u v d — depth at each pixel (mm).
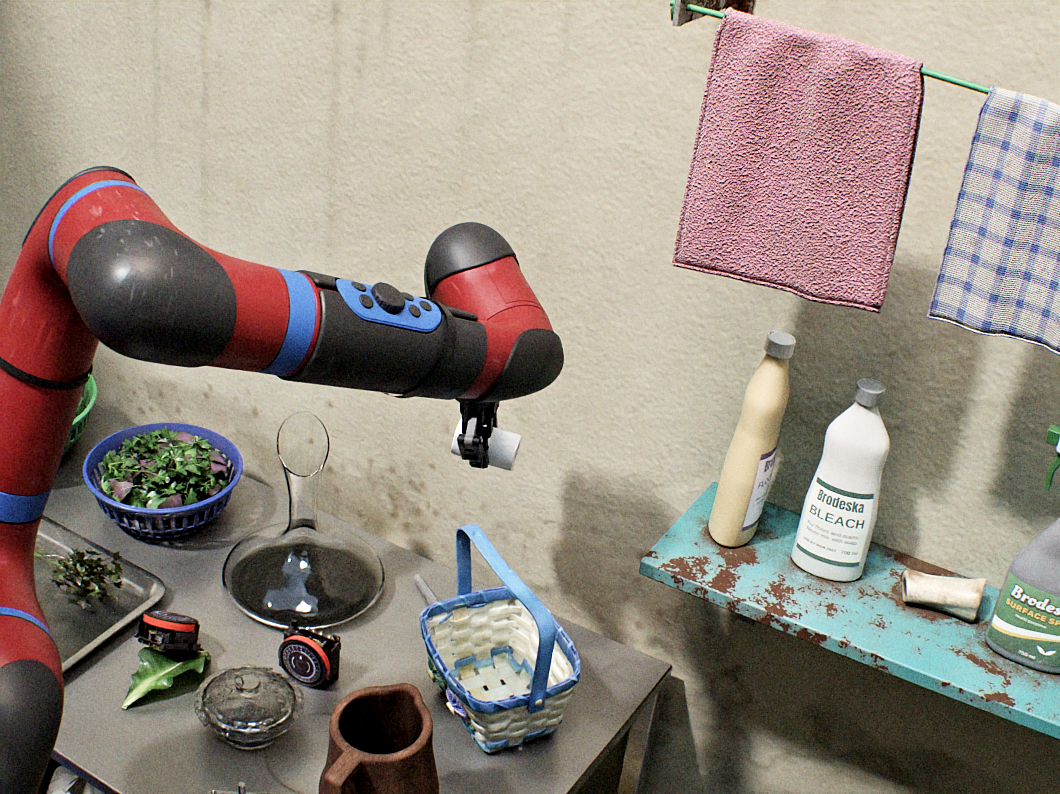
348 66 1690
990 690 1343
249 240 1898
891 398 1485
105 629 1723
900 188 1219
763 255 1328
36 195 2112
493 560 1559
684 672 1798
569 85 1540
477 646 1708
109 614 1750
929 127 1340
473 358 1221
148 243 1023
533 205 1631
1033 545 1340
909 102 1181
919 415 1475
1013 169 1154
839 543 1465
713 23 1419
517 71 1568
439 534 1930
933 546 1528
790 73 1236
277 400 1995
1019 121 1140
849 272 1285
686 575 1481
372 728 1456
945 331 1420
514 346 1257
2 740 1078
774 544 1545
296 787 1524
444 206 1700
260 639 1744
